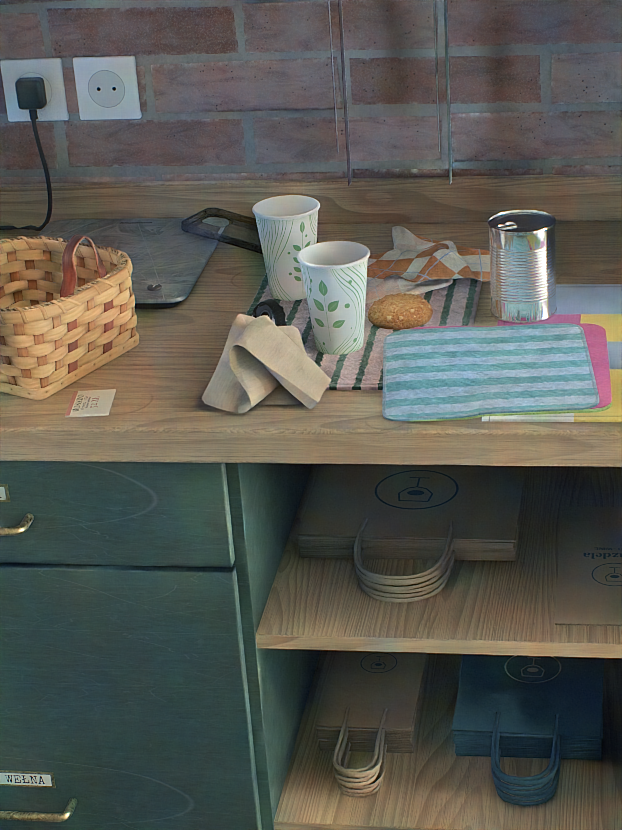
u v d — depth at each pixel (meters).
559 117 2.312
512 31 2.275
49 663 2.060
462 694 2.284
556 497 2.269
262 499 2.063
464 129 2.338
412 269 2.215
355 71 2.329
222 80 2.360
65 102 2.405
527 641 1.977
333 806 2.157
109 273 2.000
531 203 2.355
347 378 1.946
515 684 2.296
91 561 1.990
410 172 2.375
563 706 2.245
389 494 2.242
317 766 2.230
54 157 2.446
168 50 2.355
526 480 2.315
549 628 1.997
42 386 1.957
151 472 1.929
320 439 1.852
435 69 2.312
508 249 2.017
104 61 2.371
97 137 2.423
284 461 1.870
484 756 2.224
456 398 1.879
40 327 1.927
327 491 2.260
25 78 2.386
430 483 2.261
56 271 2.130
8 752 2.125
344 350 2.002
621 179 2.322
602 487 2.284
